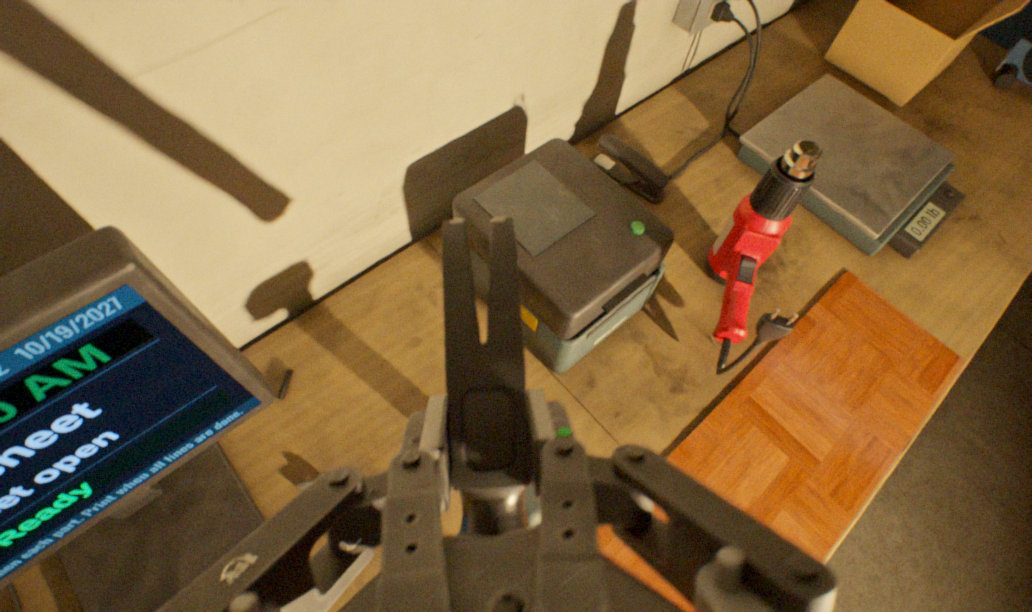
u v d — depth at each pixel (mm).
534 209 655
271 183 565
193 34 411
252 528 593
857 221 840
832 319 796
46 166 404
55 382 344
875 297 822
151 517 592
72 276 315
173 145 462
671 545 119
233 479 618
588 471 130
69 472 412
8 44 336
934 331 801
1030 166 1007
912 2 1139
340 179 631
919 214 879
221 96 461
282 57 475
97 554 569
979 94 1109
